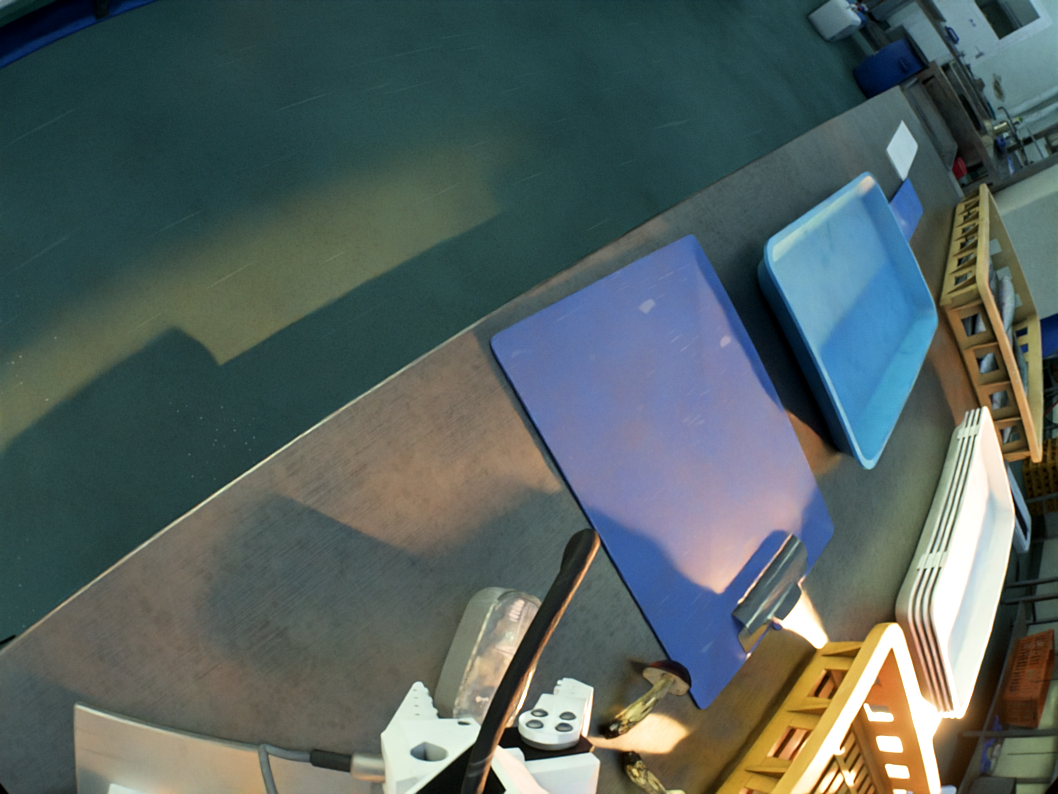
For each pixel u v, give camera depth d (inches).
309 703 9.91
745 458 17.52
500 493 13.26
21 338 32.29
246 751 8.63
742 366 18.47
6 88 32.92
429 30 59.41
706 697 14.61
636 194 68.63
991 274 33.63
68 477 32.57
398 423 12.47
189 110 43.27
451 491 12.69
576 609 13.46
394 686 10.88
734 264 19.86
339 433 11.76
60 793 6.34
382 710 10.60
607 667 13.46
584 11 75.17
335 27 53.16
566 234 61.22
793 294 21.36
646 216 68.46
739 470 17.25
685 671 13.11
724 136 83.60
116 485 34.56
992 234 42.27
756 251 20.85
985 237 32.41
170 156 41.69
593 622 13.60
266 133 46.85
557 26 70.85
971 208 39.73
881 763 17.77
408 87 55.90
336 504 11.36
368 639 10.92
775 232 22.01
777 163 23.90
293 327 44.62
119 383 36.32
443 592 12.00
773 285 19.26
